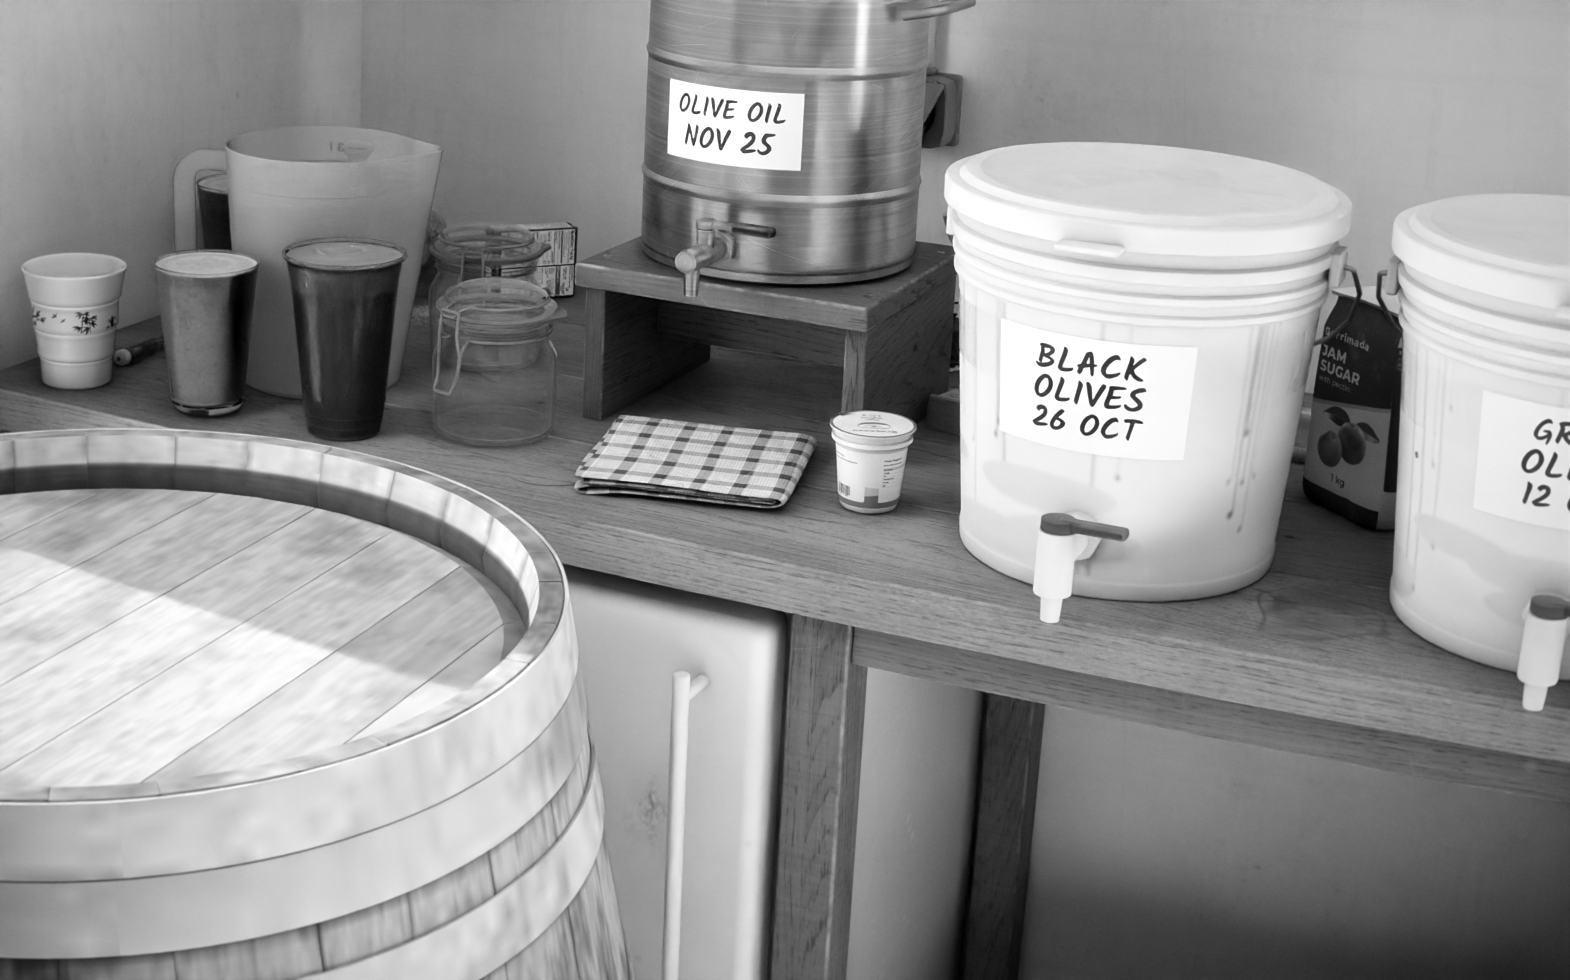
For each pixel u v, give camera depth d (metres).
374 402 1.698
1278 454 1.467
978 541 1.512
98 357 1.779
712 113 1.687
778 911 1.577
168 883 1.019
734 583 1.513
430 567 1.418
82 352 1.768
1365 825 1.993
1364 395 1.598
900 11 1.695
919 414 1.813
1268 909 2.045
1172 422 1.414
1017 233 1.426
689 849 1.578
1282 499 1.507
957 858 2.068
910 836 1.914
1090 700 1.458
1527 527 1.322
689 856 1.579
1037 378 1.437
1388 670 1.347
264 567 1.399
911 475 1.685
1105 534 1.376
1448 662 1.361
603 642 1.578
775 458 1.662
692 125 1.699
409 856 1.097
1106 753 2.088
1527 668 1.275
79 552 1.400
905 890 1.922
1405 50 1.875
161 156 2.016
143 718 1.170
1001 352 1.457
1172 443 1.418
